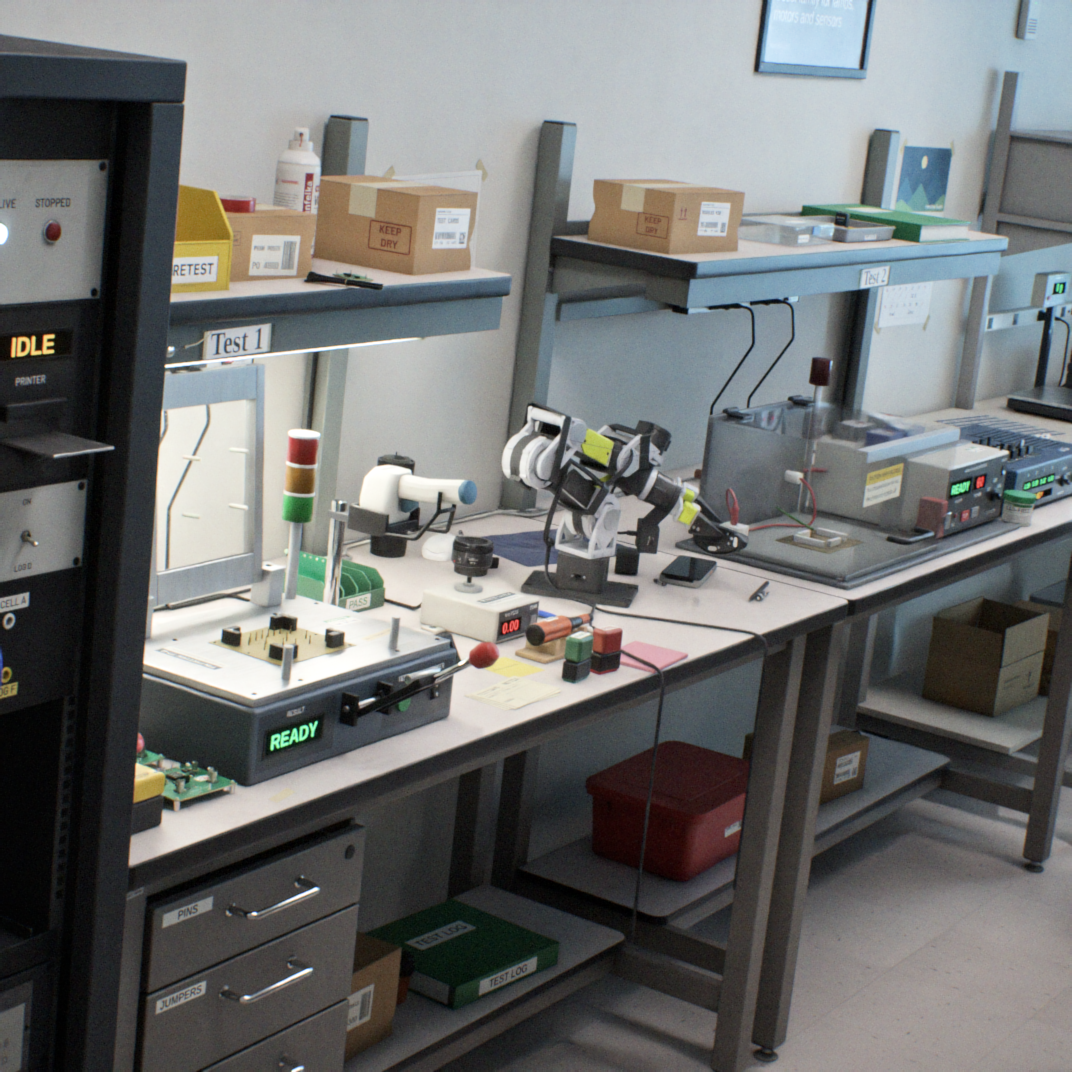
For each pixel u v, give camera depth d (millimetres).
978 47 5816
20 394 2168
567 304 4294
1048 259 6545
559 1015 4327
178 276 3000
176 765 2789
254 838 2644
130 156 2201
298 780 2784
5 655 2225
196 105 3426
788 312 5226
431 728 3032
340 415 3786
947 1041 4401
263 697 2742
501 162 4132
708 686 5281
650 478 3827
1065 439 5818
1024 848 5351
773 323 5174
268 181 3601
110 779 2331
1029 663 5957
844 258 4559
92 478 2280
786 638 3758
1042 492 4901
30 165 2118
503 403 4304
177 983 2657
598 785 4542
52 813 2408
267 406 3716
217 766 2762
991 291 6232
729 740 5435
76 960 2379
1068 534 5038
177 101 2208
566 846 4627
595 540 3747
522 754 4436
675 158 4651
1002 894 5190
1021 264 6377
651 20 4462
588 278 4203
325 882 2865
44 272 2161
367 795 2821
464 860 4355
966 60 5770
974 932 4952
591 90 4334
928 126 5659
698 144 4718
